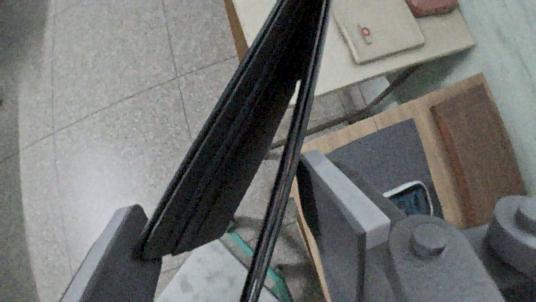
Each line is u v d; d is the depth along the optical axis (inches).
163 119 47.69
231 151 2.93
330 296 15.11
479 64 20.20
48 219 42.47
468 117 16.22
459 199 16.73
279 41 3.01
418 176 16.98
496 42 17.50
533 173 16.41
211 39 51.81
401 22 18.89
